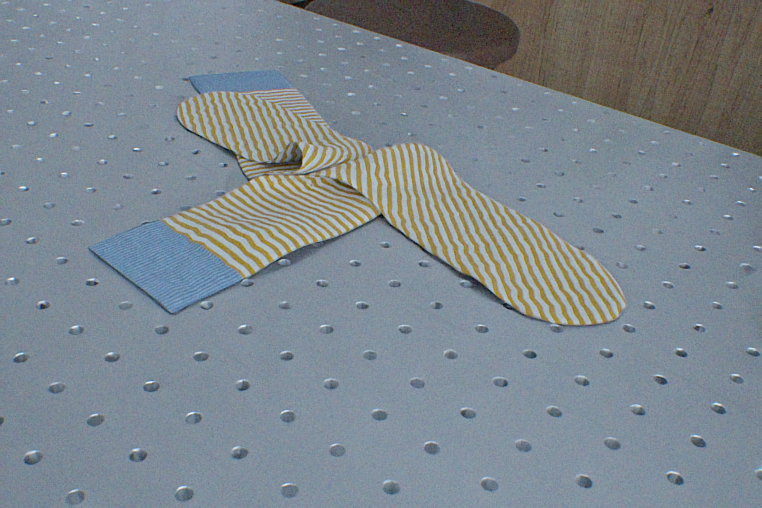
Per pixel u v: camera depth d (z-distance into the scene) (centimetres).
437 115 55.7
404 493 26.7
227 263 37.0
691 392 32.4
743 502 27.6
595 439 29.6
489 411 30.4
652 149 53.7
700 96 118.3
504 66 137.4
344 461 27.6
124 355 31.4
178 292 34.9
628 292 38.3
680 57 117.7
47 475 26.1
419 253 39.8
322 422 29.2
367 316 35.0
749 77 112.8
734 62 113.1
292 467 27.2
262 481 26.6
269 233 38.6
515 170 49.1
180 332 32.9
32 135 47.7
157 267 36.4
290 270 37.6
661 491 27.7
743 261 41.8
